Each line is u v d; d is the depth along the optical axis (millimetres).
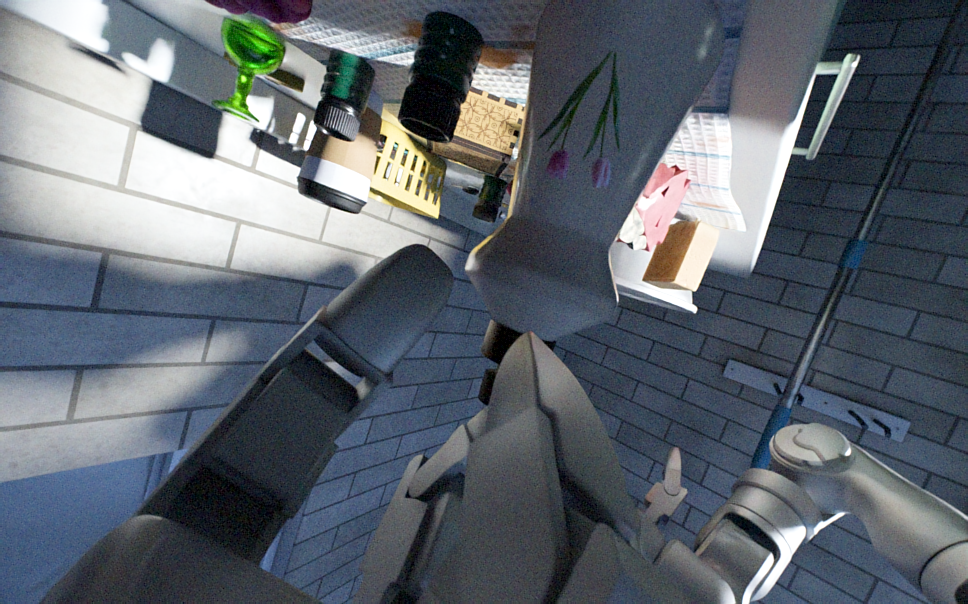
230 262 490
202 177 438
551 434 55
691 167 284
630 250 503
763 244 1010
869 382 877
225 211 467
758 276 1010
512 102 277
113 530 64
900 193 877
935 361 824
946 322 820
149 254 423
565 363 1281
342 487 799
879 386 868
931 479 812
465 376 1041
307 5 206
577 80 138
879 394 866
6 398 374
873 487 339
